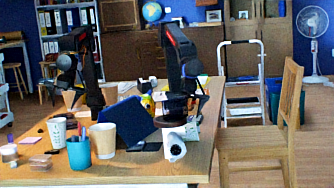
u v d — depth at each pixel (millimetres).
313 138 4012
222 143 2704
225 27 5995
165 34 2057
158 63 6191
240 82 4291
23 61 6858
